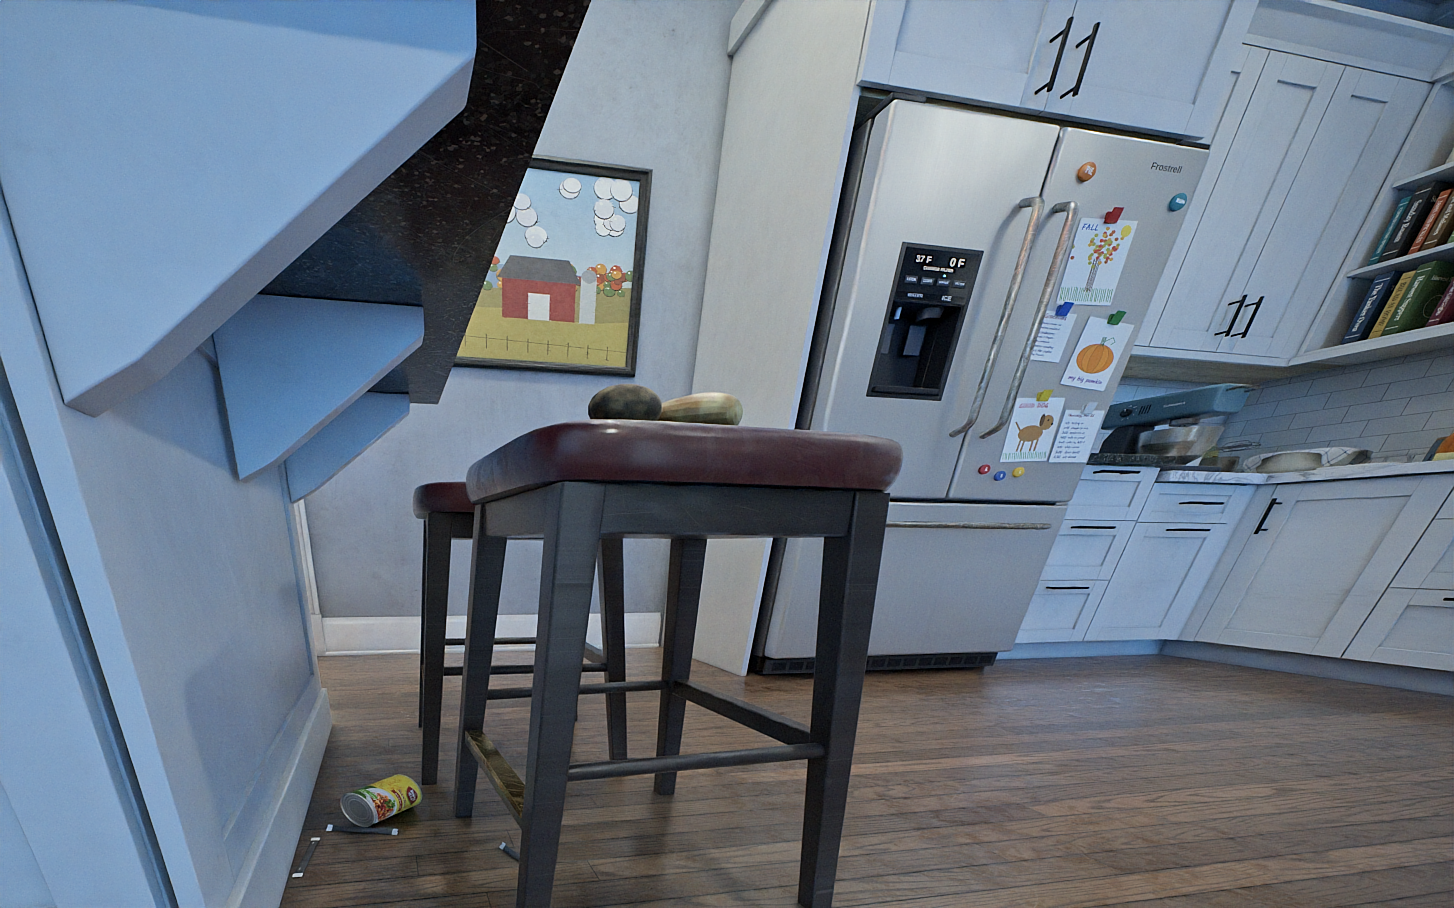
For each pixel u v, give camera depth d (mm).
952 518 1838
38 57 287
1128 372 2426
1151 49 1459
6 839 460
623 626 1054
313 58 304
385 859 847
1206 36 1468
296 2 295
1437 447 2041
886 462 512
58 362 339
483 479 616
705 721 1524
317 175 324
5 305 319
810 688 1886
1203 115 1537
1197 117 1537
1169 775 1181
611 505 488
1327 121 1895
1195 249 1996
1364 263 2106
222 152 314
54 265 321
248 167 318
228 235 329
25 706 412
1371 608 1927
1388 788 1123
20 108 294
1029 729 1474
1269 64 1794
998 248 1522
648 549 2455
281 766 881
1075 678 2057
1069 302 1596
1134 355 2135
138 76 296
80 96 295
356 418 1144
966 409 1694
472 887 779
